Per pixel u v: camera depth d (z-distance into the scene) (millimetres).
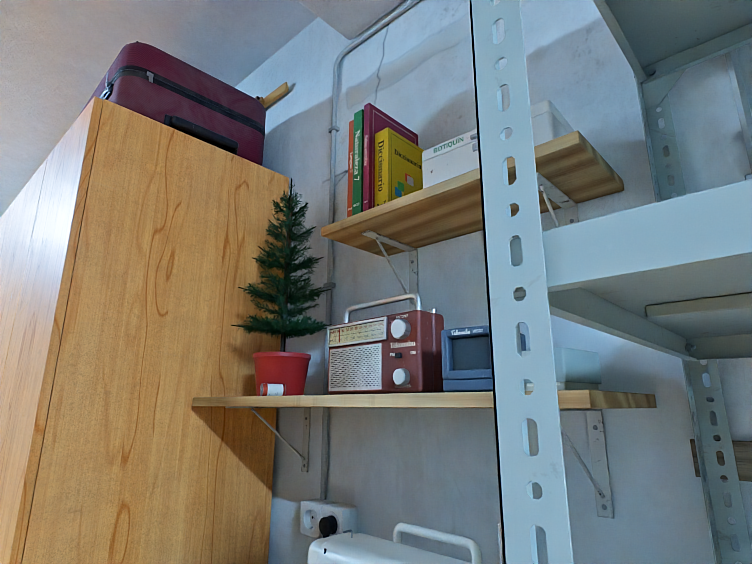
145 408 1033
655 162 736
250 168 1356
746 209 198
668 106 739
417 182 1011
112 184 1065
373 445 1047
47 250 1099
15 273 1329
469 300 948
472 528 850
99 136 1062
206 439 1122
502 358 257
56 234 1067
